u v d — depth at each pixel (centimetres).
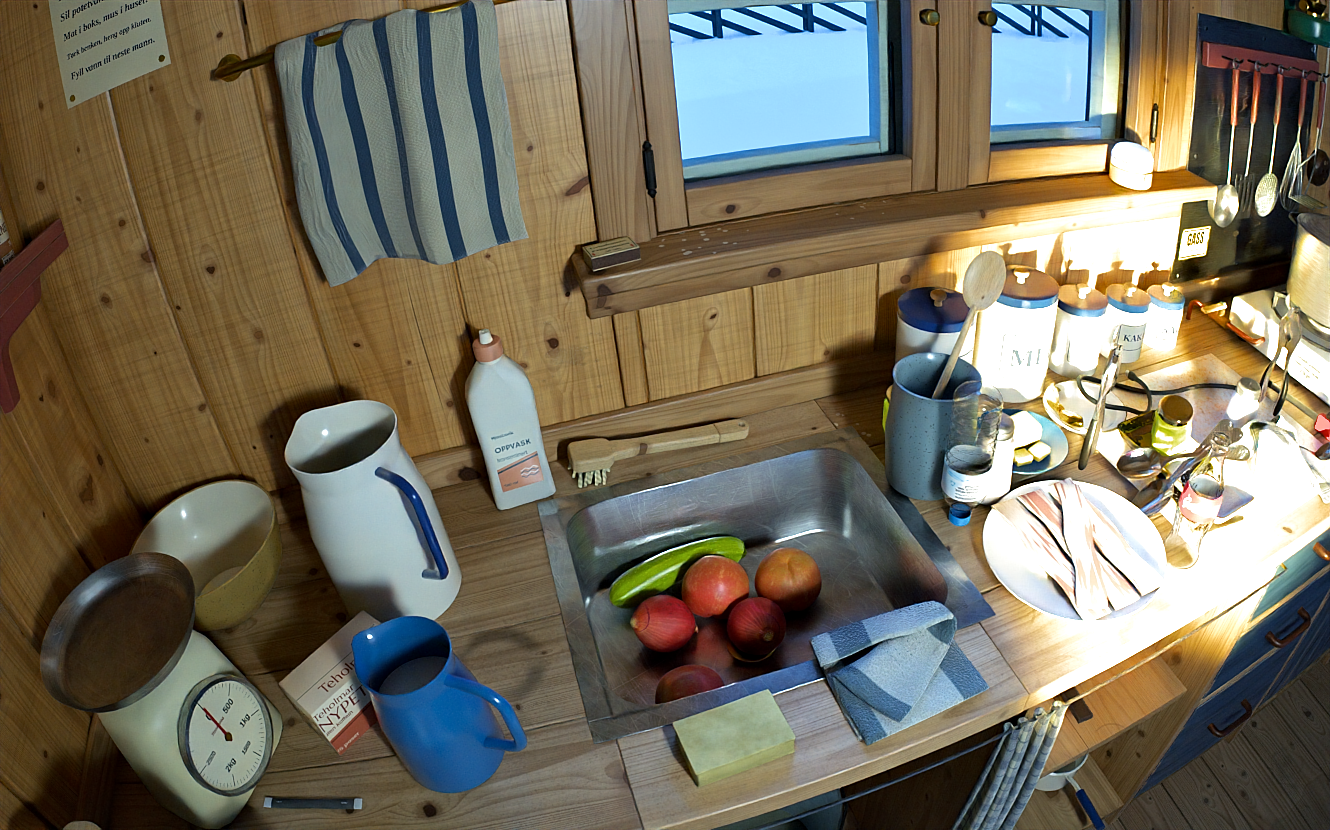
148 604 59.5
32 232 68.0
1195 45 97.9
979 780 79.7
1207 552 77.5
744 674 91.2
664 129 87.1
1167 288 110.7
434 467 100.0
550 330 96.4
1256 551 76.0
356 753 67.8
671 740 68.4
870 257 101.7
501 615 82.8
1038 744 75.9
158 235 74.9
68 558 68.7
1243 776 127.3
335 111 69.6
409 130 70.3
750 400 108.3
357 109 70.5
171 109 67.9
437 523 81.6
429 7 72.2
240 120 71.6
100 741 61.6
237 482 88.9
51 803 49.3
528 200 87.0
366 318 88.5
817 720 68.7
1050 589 77.2
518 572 88.2
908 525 88.6
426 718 58.5
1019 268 101.2
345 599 79.0
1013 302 98.2
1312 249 94.4
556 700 73.0
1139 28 94.9
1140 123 103.5
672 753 67.2
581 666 76.2
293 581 88.5
